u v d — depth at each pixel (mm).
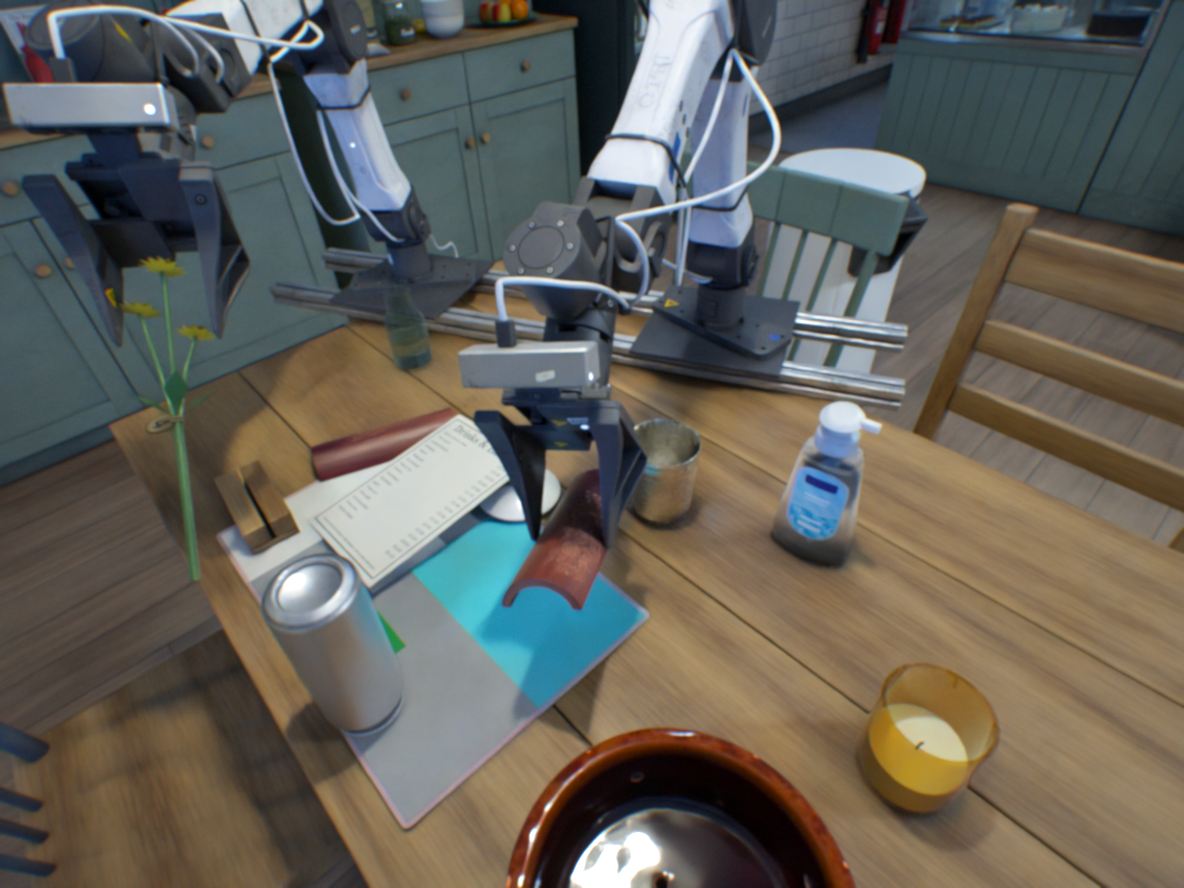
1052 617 565
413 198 969
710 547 648
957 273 2597
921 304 2429
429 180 2366
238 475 775
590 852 419
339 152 2129
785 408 810
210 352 2116
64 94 413
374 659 474
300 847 728
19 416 1840
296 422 849
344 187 884
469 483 689
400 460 749
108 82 473
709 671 546
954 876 425
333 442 768
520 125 2521
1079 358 886
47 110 413
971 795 461
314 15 731
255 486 705
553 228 450
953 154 3217
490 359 421
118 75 474
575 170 2799
